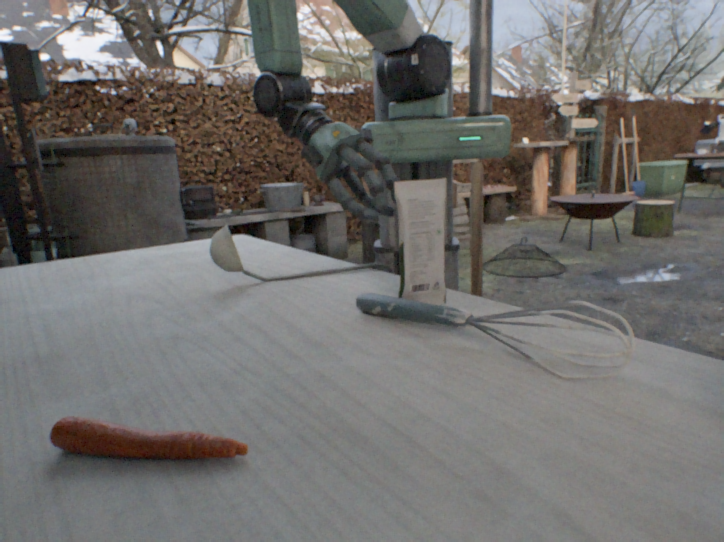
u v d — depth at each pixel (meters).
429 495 0.334
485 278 3.747
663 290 3.245
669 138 9.752
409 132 0.939
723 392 0.451
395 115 1.051
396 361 0.548
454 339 0.603
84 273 1.071
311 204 4.721
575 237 5.175
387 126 0.942
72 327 0.718
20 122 1.695
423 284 0.710
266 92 0.765
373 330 0.646
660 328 2.604
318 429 0.420
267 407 0.461
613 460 0.362
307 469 0.368
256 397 0.482
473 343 0.588
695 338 2.456
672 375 0.487
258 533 0.308
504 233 5.614
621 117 8.529
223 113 4.451
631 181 8.552
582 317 0.465
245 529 0.312
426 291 0.718
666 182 8.333
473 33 1.071
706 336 2.474
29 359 0.607
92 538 0.312
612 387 0.468
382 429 0.416
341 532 0.306
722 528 0.296
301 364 0.552
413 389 0.482
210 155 4.421
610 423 0.409
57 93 3.692
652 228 4.955
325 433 0.414
